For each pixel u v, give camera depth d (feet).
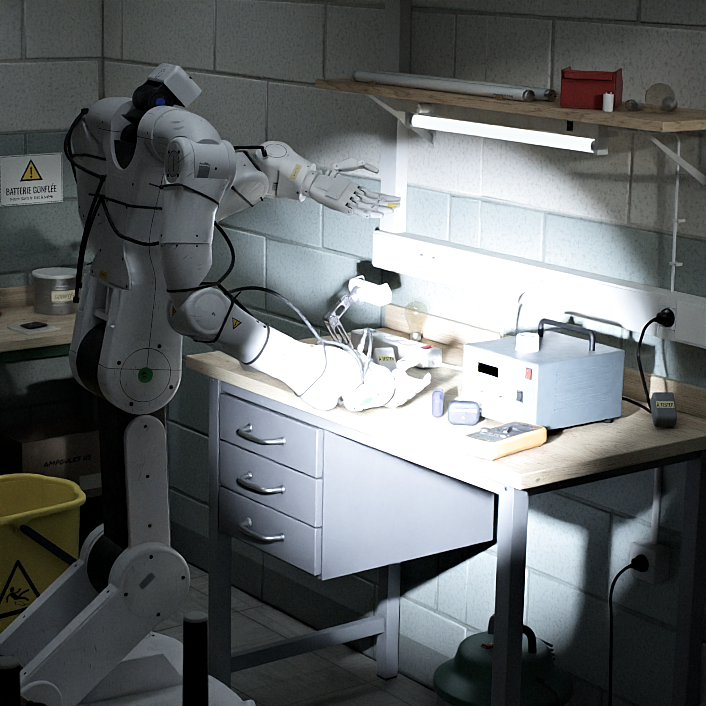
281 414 12.969
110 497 11.585
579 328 11.908
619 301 12.456
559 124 12.046
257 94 15.974
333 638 14.748
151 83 11.285
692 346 12.218
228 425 13.493
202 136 10.459
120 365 11.052
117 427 11.315
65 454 17.667
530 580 13.827
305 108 15.424
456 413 11.806
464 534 13.629
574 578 13.428
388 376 11.363
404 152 14.366
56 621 11.795
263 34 15.787
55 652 11.228
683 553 12.235
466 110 12.777
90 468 17.871
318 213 15.460
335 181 11.826
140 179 10.951
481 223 13.787
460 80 12.987
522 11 13.144
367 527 13.031
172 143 10.488
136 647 12.504
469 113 12.755
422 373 13.249
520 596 11.208
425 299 14.438
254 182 11.682
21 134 17.681
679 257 12.216
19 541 14.916
